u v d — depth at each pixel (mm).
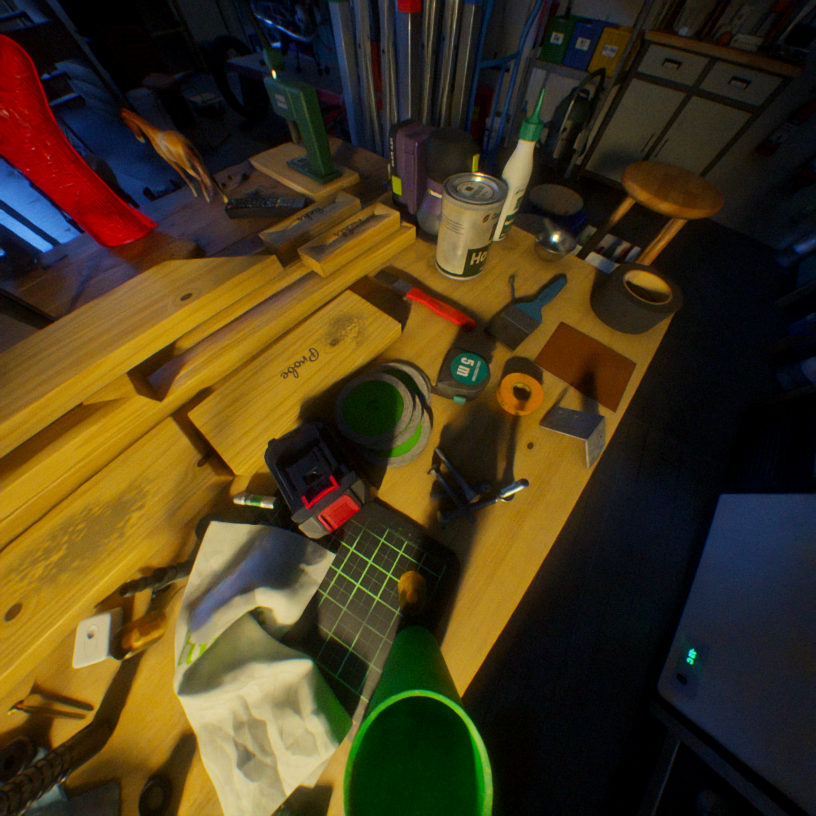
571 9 1648
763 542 744
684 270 1636
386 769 130
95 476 236
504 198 297
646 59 1411
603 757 679
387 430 273
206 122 2636
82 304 410
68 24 2640
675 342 1359
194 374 288
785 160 1500
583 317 371
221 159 2227
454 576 228
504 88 2222
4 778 155
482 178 318
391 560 232
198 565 218
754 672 575
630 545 928
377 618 213
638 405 1185
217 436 256
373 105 654
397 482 266
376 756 131
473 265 374
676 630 813
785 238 1725
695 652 699
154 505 226
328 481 205
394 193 431
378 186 579
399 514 252
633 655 785
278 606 188
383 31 503
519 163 336
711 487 1022
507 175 351
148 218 481
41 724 176
